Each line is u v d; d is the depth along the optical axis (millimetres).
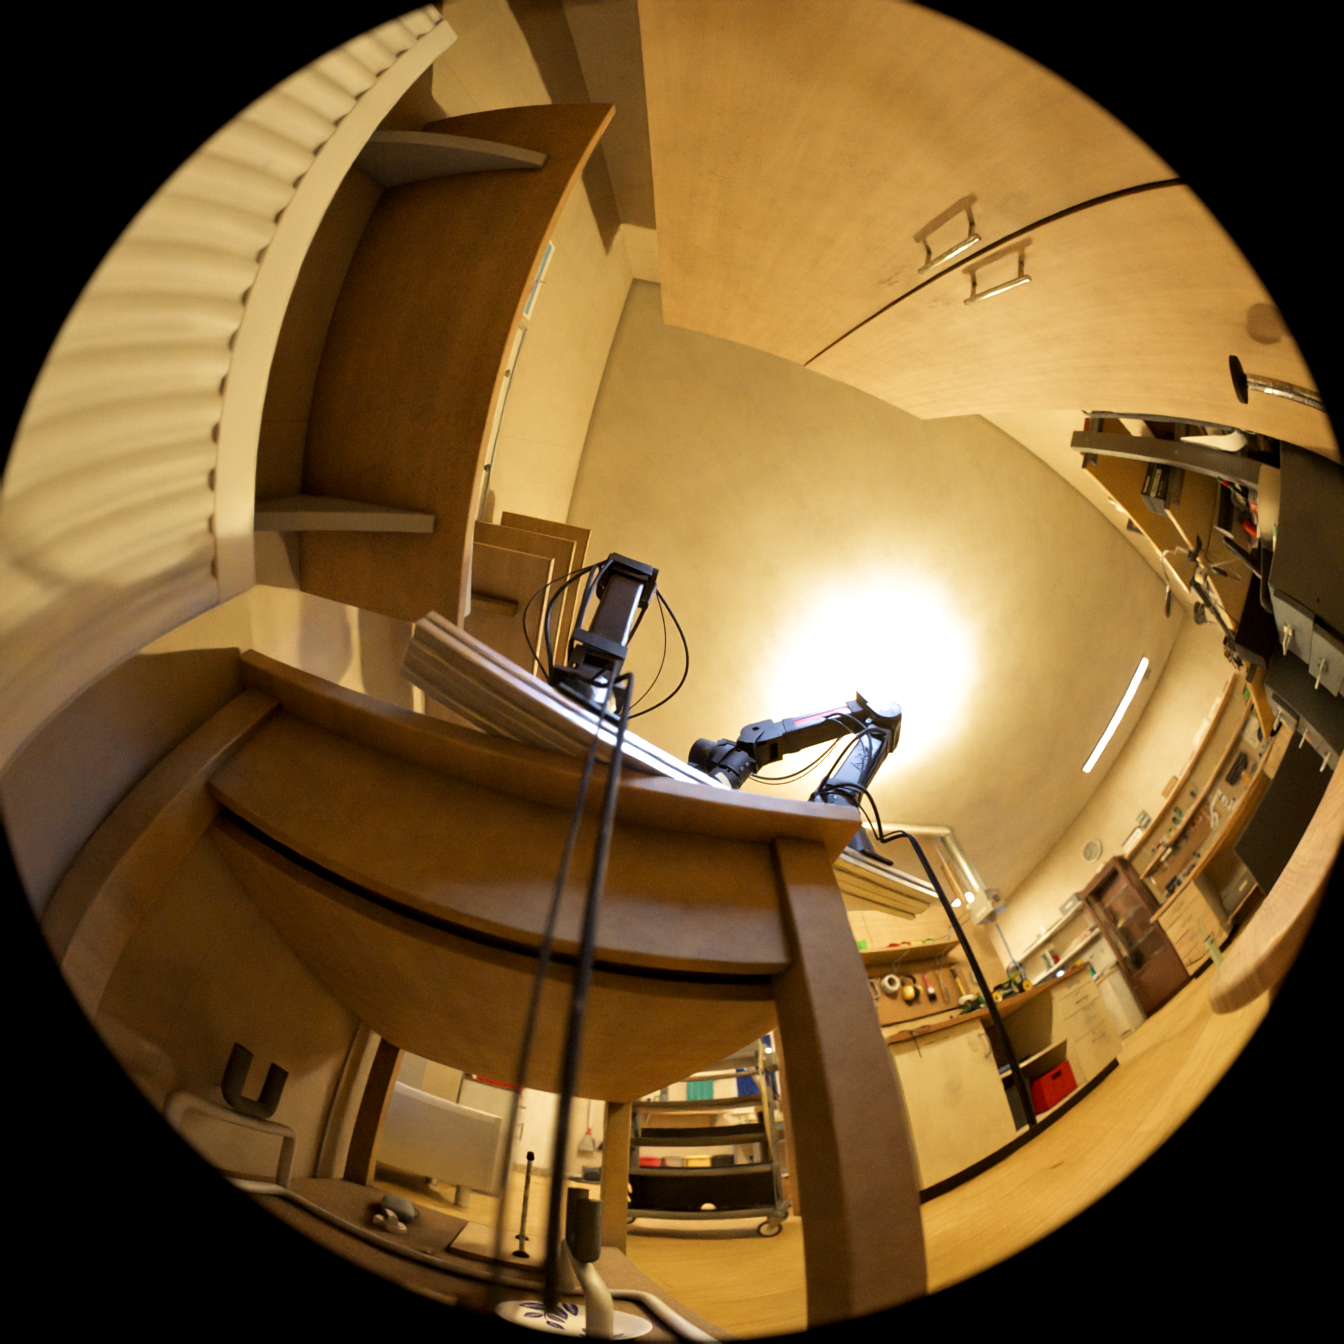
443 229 236
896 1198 63
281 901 240
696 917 281
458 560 386
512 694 331
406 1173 541
